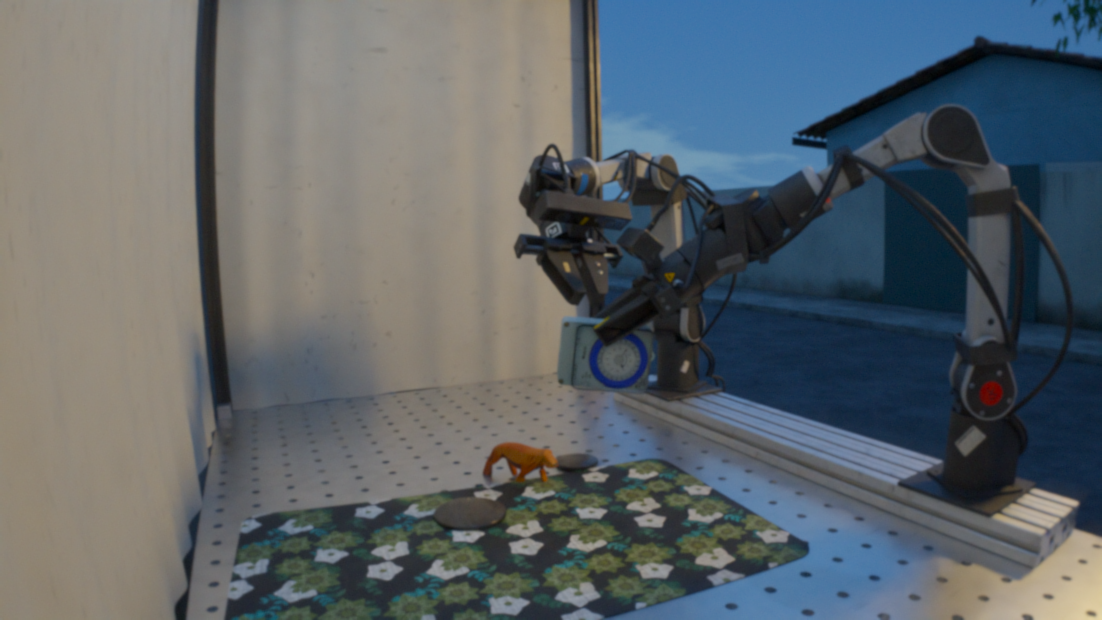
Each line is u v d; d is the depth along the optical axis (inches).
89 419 13.75
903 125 24.50
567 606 22.02
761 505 30.06
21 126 9.07
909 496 26.82
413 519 29.45
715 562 24.74
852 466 30.19
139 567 15.81
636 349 28.75
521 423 45.22
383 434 42.84
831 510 28.83
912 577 22.00
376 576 24.02
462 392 54.42
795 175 27.14
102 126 15.26
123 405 16.45
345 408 49.45
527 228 58.45
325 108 49.25
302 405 50.28
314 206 49.91
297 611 21.14
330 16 48.26
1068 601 18.18
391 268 53.39
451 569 24.76
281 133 47.77
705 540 26.72
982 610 18.97
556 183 33.94
